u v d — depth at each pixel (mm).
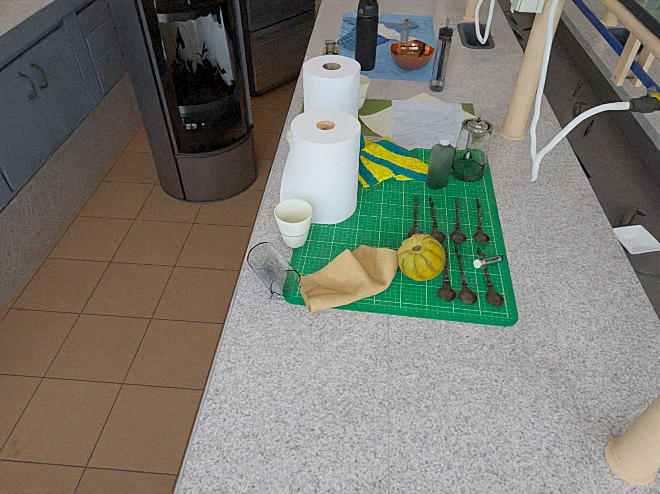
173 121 2228
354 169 1040
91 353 1876
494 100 1539
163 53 2010
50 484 1528
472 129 1141
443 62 1513
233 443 734
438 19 2063
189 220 2449
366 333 882
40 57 2156
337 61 1256
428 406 780
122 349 1891
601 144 1543
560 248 1050
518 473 706
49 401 1730
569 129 960
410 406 780
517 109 1316
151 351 1885
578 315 918
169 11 1901
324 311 918
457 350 858
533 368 833
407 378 817
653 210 1306
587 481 699
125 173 2736
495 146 1344
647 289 1101
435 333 884
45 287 2117
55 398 1739
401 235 1071
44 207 2246
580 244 1060
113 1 1947
